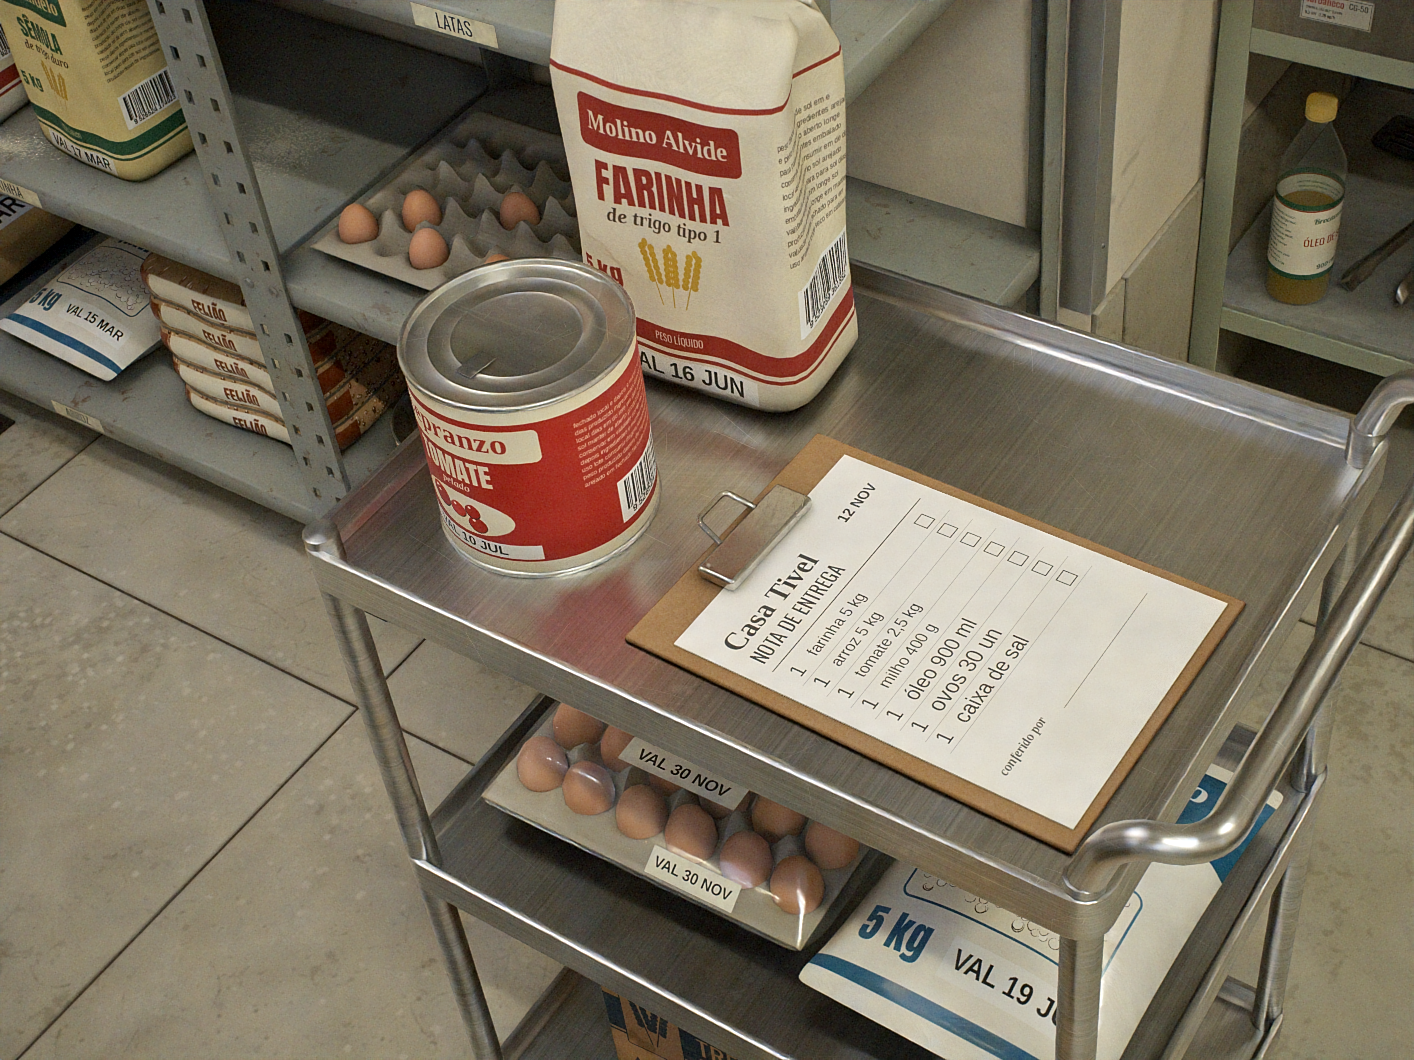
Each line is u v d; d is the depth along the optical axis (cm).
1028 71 201.0
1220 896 154.1
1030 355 147.5
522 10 172.0
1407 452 257.1
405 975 215.9
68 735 245.2
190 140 235.4
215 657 252.1
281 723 243.2
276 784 236.5
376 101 241.1
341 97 242.5
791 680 126.7
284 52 251.2
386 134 235.8
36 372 272.3
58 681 251.8
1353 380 267.7
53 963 221.6
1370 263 242.2
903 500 137.2
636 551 137.1
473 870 162.7
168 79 230.0
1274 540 132.0
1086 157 203.5
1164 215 226.5
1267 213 252.6
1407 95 267.5
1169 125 217.8
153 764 240.6
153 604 260.0
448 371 129.3
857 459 140.8
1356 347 234.1
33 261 308.1
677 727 123.7
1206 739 118.3
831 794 118.4
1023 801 118.3
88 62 221.7
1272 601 128.2
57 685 251.4
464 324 132.6
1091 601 129.0
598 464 131.2
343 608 140.8
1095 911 111.7
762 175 131.2
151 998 217.1
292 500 249.0
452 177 222.5
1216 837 105.4
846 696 125.4
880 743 122.6
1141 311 228.7
